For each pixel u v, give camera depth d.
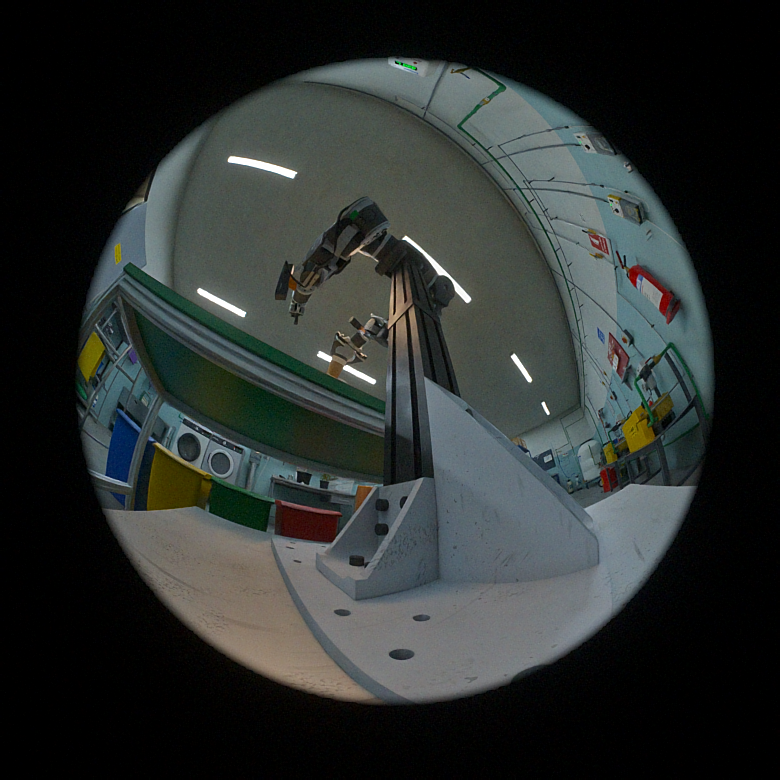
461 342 2.946
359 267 2.036
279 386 0.338
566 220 0.681
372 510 0.127
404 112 0.475
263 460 2.862
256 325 2.572
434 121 0.508
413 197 1.372
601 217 0.315
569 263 1.138
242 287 2.006
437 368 0.199
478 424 0.106
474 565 0.062
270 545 0.116
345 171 1.091
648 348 0.469
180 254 1.151
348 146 0.836
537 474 0.099
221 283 1.855
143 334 0.203
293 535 0.717
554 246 1.181
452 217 1.523
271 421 0.564
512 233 1.539
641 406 0.437
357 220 0.274
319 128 0.556
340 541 0.098
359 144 0.830
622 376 1.066
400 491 0.122
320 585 0.052
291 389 0.353
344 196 1.333
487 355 3.147
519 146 0.340
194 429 1.711
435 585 0.060
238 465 2.031
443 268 2.034
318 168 1.006
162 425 1.422
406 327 0.248
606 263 0.577
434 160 0.994
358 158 0.977
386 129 0.684
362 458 0.819
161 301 0.163
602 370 1.680
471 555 0.067
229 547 0.065
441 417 0.134
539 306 2.276
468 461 0.100
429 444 0.132
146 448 0.311
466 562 0.066
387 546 0.070
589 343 1.800
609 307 0.864
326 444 0.694
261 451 0.752
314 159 0.900
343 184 1.216
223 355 0.270
